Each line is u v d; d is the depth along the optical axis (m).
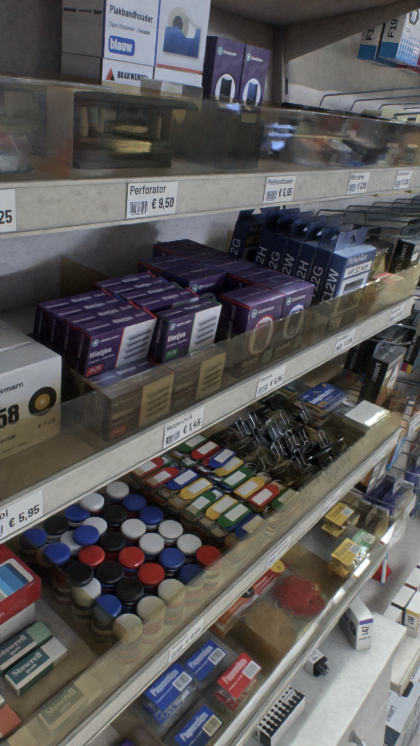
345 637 1.096
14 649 0.538
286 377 0.665
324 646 1.077
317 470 0.840
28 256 0.680
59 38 0.655
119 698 0.530
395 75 1.367
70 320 0.450
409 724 1.456
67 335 0.454
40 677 0.526
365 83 1.256
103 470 0.455
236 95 0.760
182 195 0.462
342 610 0.992
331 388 1.053
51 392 0.435
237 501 0.733
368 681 1.001
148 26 0.595
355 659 1.046
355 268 0.715
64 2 0.580
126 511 0.690
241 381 0.587
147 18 0.590
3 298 0.666
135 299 0.516
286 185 0.577
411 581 1.413
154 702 0.722
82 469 0.433
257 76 0.779
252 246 0.796
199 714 0.746
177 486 0.744
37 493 0.402
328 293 0.710
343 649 1.069
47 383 0.428
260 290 0.603
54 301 0.480
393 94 1.379
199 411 0.536
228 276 0.646
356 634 1.054
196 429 0.545
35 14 0.627
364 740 1.107
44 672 0.528
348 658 1.049
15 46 0.616
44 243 0.694
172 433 0.513
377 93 1.312
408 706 1.459
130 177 0.413
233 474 0.783
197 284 0.610
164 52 0.625
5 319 0.646
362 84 1.247
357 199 1.341
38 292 0.702
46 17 0.637
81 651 0.559
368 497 1.232
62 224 0.381
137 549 0.636
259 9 0.848
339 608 0.969
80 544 0.626
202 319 0.521
